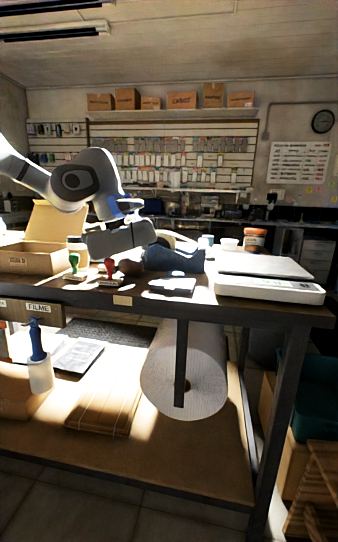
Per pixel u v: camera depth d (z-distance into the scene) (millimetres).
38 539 807
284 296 534
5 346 685
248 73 3069
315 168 3349
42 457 857
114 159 3766
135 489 954
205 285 651
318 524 724
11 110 3525
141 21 2212
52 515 868
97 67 3058
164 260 749
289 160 3377
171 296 570
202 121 3416
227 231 2941
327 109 3142
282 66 2883
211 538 824
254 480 814
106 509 890
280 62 2802
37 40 2559
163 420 1001
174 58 2799
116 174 626
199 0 1969
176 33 2373
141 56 2783
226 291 557
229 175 3558
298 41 2427
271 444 652
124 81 3403
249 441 945
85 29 2273
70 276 642
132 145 3677
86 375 1235
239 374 1308
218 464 842
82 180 565
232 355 1799
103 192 607
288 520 818
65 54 2798
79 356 1305
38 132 3769
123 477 811
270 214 3621
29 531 825
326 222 3301
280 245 3233
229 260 716
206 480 793
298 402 1058
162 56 2768
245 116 3266
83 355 1314
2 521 848
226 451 887
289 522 814
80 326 2112
